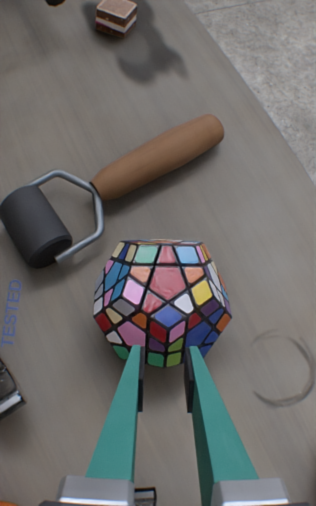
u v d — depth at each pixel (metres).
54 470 0.301
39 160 0.376
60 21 0.431
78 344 0.331
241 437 0.318
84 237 0.358
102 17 0.411
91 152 0.382
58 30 0.427
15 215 0.324
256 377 0.333
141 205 0.370
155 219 0.367
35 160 0.376
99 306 0.292
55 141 0.383
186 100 0.407
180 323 0.271
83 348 0.331
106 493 0.111
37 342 0.329
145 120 0.396
